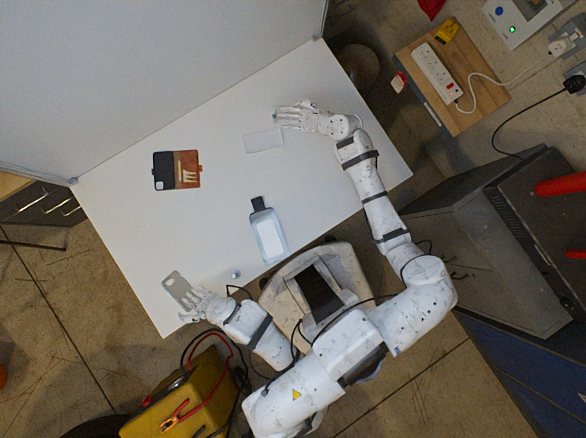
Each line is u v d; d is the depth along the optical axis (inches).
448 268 65.51
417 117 78.25
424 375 78.96
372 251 80.85
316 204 51.20
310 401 26.38
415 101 75.29
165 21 33.12
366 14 72.80
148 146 50.80
